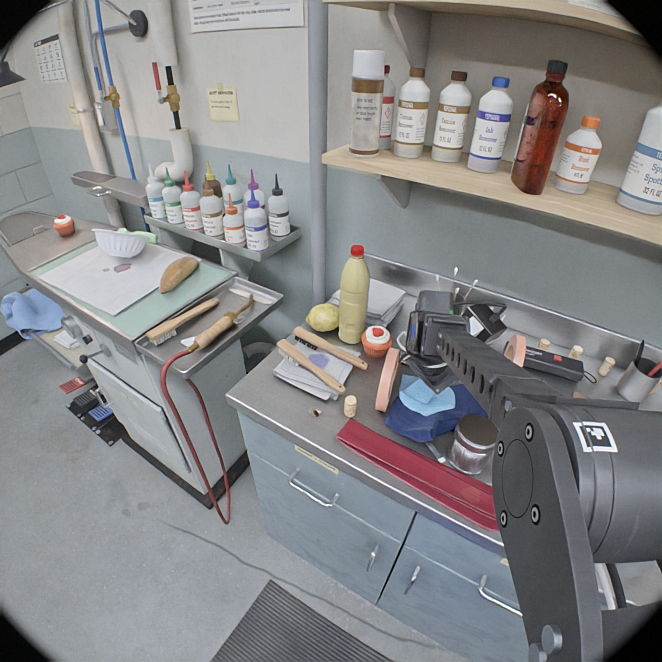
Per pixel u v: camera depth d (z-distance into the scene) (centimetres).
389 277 113.4
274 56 95.1
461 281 102.0
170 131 119.8
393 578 93.1
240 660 109.2
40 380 202.2
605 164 70.0
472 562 67.6
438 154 75.8
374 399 81.3
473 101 77.3
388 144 82.7
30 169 196.6
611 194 66.1
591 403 16.0
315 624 118.6
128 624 115.3
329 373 85.5
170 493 154.8
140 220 174.6
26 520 140.4
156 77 107.2
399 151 77.9
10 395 192.6
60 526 140.2
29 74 161.0
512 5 47.6
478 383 30.7
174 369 82.0
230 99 110.0
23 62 158.5
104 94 137.4
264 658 110.0
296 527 110.5
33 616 111.5
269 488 103.6
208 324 96.9
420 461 68.6
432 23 72.4
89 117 144.0
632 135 64.3
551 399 16.5
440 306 60.0
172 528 143.3
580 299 87.8
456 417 76.0
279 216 111.7
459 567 71.4
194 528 143.8
